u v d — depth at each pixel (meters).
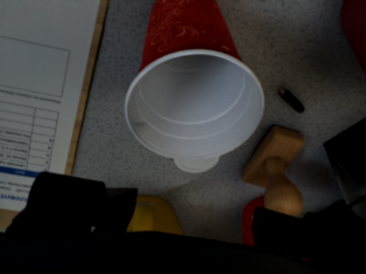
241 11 0.387
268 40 0.404
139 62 0.411
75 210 0.158
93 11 0.377
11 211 0.509
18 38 0.388
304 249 0.169
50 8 0.374
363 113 0.456
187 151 0.333
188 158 0.330
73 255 0.119
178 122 0.345
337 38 0.406
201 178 0.497
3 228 0.524
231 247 0.117
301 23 0.396
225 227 0.545
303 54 0.414
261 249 0.118
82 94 0.424
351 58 0.419
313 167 0.496
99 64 0.410
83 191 0.160
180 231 0.483
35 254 0.119
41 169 0.474
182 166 0.400
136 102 0.317
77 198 0.158
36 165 0.471
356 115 0.457
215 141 0.334
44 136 0.449
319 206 0.532
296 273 0.118
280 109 0.449
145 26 0.391
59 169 0.475
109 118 0.445
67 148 0.460
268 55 0.413
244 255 0.118
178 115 0.349
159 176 0.493
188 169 0.403
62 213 0.156
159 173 0.490
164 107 0.348
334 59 0.419
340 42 0.409
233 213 0.532
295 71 0.424
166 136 0.334
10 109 0.429
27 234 0.141
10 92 0.418
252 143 0.472
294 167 0.494
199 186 0.504
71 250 0.118
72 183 0.162
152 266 0.119
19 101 0.425
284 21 0.394
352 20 0.367
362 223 0.163
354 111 0.454
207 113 0.349
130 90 0.293
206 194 0.512
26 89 0.417
